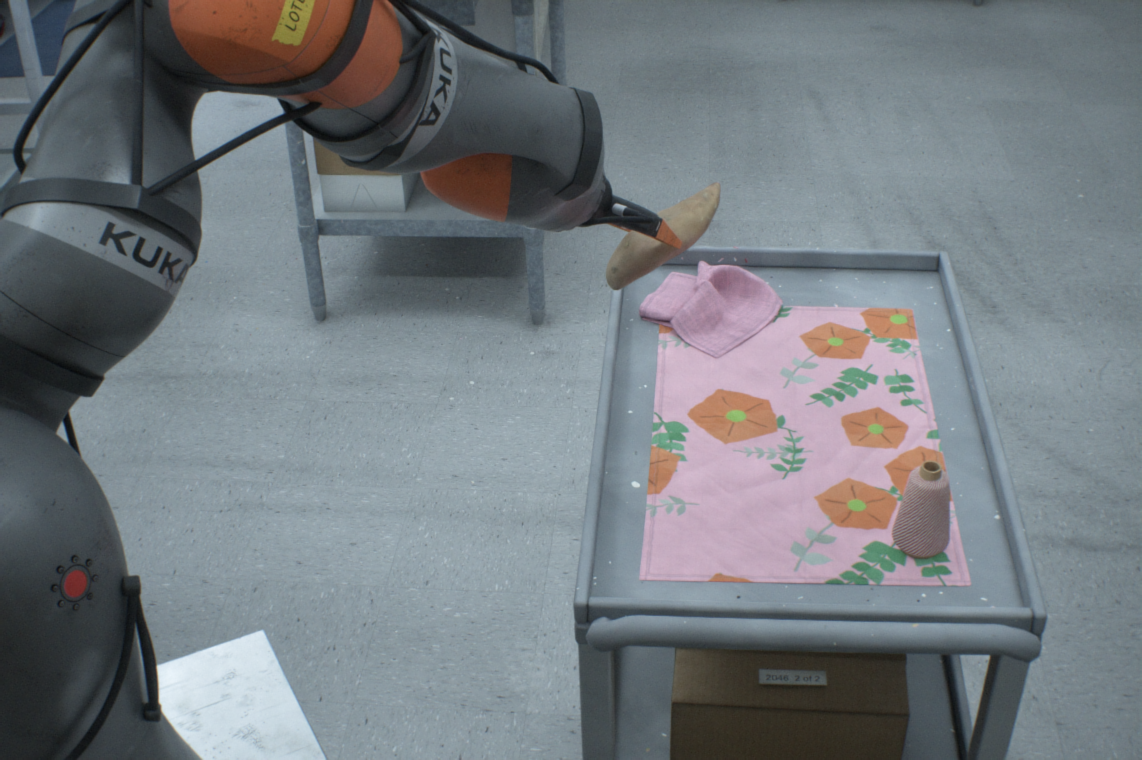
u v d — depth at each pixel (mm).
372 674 2463
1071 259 3622
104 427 3124
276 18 917
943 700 1697
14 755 950
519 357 3309
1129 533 2699
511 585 2650
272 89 969
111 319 925
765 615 1326
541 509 2837
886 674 1526
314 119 1065
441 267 3682
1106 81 4655
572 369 3259
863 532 1451
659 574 1410
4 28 5536
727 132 4344
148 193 913
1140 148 4196
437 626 2562
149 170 926
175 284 963
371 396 3193
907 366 1707
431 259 3721
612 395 1669
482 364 3289
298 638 2544
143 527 2822
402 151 1137
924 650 1237
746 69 4784
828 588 1384
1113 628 2481
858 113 4447
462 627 2558
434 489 2902
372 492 2900
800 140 4281
